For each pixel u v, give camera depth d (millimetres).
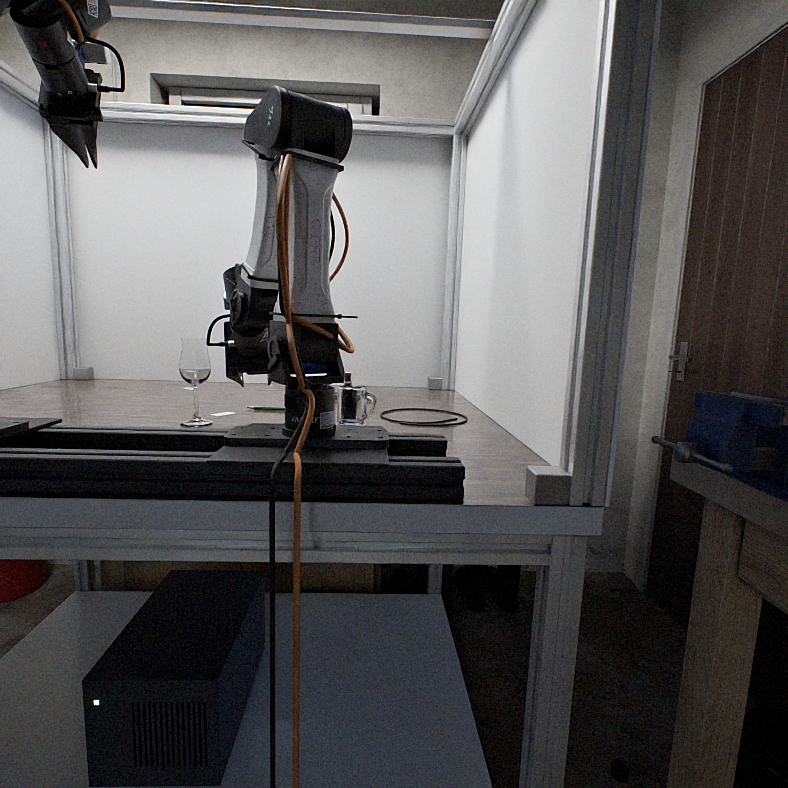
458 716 1093
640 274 2049
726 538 782
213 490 534
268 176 611
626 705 1445
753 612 794
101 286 1455
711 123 1740
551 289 719
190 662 922
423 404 1211
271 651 488
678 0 1897
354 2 1860
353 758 978
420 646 1327
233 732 998
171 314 1475
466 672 1561
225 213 1439
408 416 1045
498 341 1006
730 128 1646
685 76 1890
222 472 532
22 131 1270
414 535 549
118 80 1873
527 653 1662
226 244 1452
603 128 485
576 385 532
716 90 1719
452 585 2084
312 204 561
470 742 1025
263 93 1985
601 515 544
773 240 1456
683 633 1802
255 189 1432
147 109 1353
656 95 1946
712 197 1725
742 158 1588
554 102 727
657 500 2003
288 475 535
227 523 528
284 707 1102
